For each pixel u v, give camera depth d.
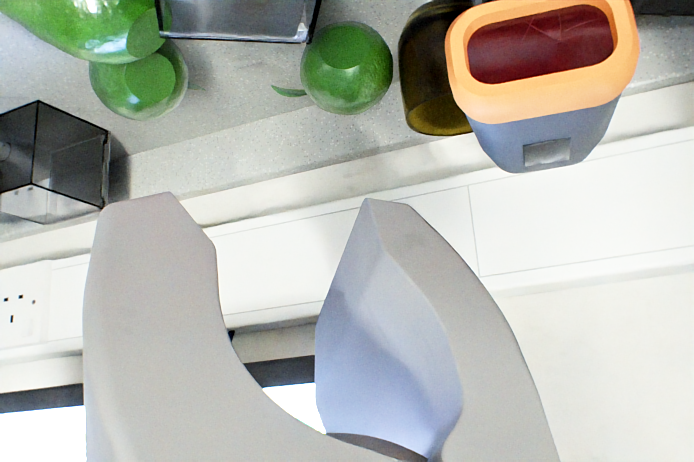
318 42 0.473
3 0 0.383
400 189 0.552
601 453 0.485
